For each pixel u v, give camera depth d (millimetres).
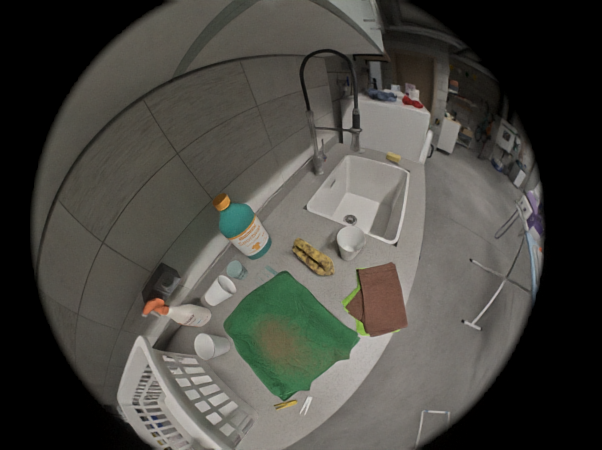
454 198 1247
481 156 1422
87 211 118
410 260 372
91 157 93
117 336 186
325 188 695
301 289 376
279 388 231
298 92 464
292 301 380
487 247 704
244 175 467
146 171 225
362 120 688
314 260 435
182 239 369
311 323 342
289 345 323
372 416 385
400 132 587
